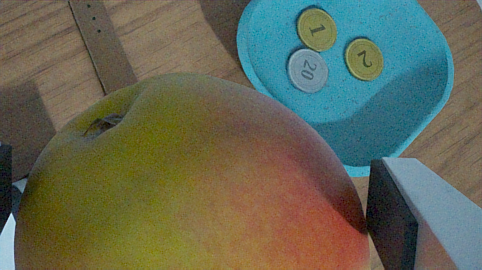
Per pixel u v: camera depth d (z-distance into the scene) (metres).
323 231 0.163
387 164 0.178
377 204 0.174
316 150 0.170
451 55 0.597
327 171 0.169
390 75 0.600
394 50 0.603
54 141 0.177
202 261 0.154
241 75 0.570
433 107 0.584
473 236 0.142
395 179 0.170
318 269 0.161
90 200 0.159
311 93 0.577
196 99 0.167
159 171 0.158
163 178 0.157
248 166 0.160
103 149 0.163
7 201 0.177
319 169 0.167
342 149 0.572
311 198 0.163
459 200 0.159
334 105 0.581
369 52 0.595
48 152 0.173
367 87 0.592
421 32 0.599
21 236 0.170
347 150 0.573
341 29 0.594
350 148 0.574
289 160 0.164
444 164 0.609
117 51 0.540
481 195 0.615
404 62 0.603
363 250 0.172
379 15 0.602
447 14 0.633
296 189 0.162
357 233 0.170
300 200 0.161
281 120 0.170
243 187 0.158
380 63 0.597
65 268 0.159
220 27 0.571
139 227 0.155
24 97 0.520
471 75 0.631
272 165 0.162
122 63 0.540
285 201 0.160
